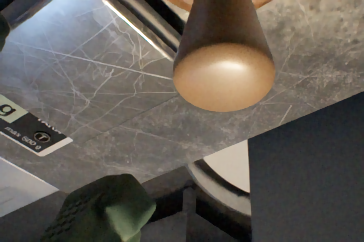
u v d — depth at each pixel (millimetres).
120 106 410
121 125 489
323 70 420
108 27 345
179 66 224
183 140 503
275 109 461
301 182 491
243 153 936
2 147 526
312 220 462
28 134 464
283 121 474
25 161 545
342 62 412
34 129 458
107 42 356
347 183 458
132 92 396
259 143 551
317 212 463
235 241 2289
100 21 341
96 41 355
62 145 477
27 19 343
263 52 218
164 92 394
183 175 2205
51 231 154
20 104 413
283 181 505
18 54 369
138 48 359
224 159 954
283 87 438
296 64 415
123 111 414
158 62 369
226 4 233
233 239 2282
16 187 617
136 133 498
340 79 427
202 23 226
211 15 228
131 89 393
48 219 2578
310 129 516
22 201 643
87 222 148
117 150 522
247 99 235
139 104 407
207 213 2459
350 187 454
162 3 373
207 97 234
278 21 381
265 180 521
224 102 237
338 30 386
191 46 219
